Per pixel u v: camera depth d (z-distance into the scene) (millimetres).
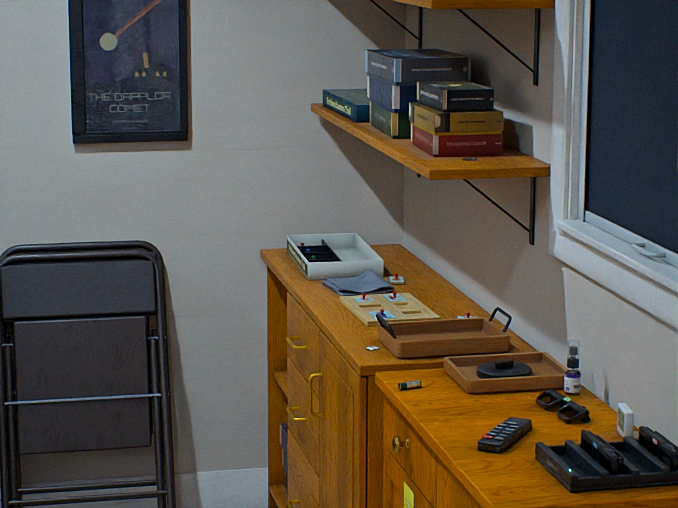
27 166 4698
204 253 4854
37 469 4875
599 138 3446
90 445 4664
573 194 3548
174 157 4780
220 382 4940
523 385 3411
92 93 4686
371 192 4924
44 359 4645
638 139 3242
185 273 4854
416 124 3883
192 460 4970
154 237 4814
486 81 4096
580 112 3516
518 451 3036
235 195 4839
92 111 4696
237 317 4912
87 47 4658
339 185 4899
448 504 3097
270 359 4907
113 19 4658
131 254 4745
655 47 3143
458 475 2953
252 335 4933
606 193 3420
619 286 3243
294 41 4787
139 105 4720
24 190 4709
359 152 4892
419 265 4635
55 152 4707
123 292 4708
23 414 4629
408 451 3379
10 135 4671
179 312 4873
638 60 3227
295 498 4440
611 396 3356
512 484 2860
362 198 4921
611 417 3242
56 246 4738
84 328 4671
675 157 3073
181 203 4811
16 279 4656
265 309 4926
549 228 3629
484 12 4090
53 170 4715
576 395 3389
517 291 3923
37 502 4580
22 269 4664
